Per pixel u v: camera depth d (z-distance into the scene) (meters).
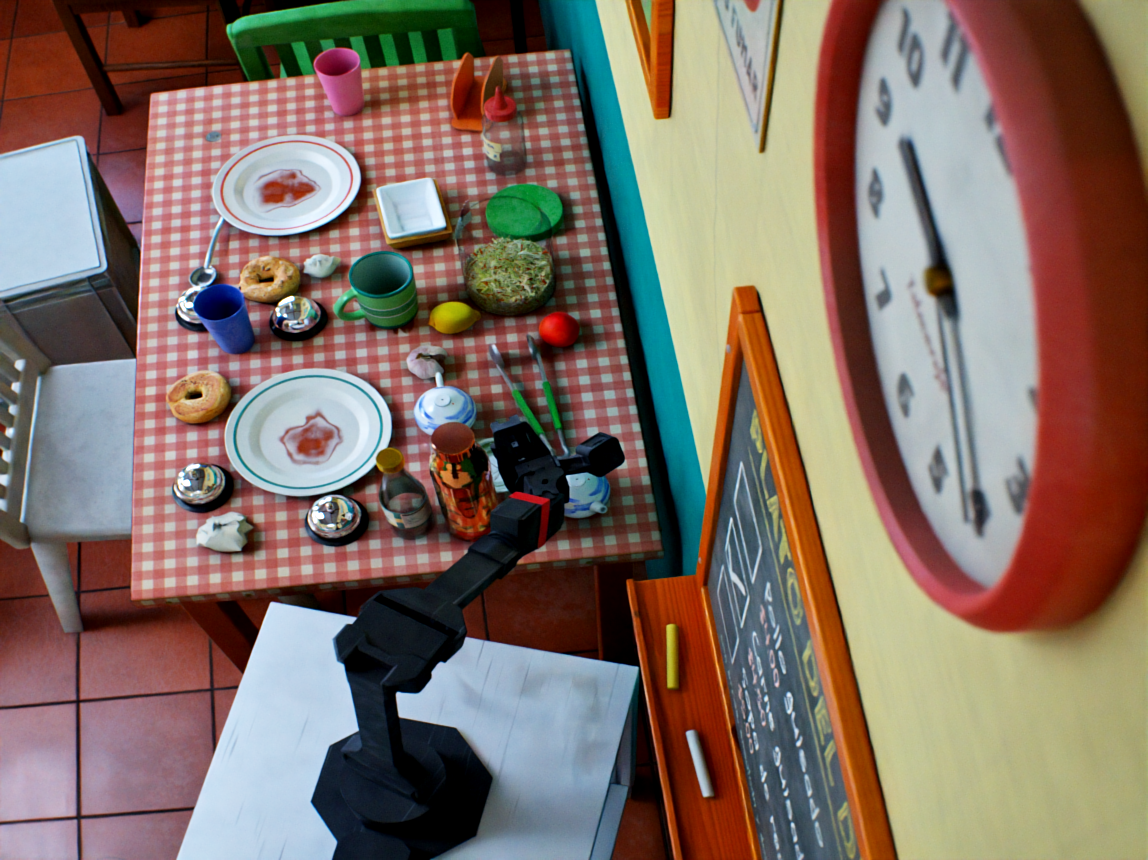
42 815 2.537
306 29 2.438
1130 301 0.405
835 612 0.951
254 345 2.153
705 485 1.609
